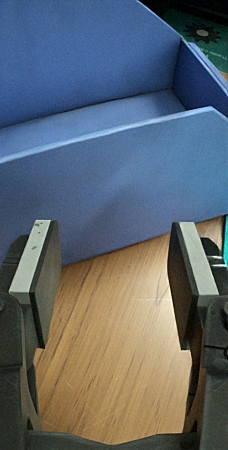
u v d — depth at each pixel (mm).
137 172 169
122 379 211
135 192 186
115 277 243
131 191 183
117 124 301
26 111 290
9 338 67
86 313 230
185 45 272
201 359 67
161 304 235
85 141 136
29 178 143
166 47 280
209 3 891
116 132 138
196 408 58
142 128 141
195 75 274
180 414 202
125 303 234
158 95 322
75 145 136
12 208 158
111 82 296
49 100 289
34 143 289
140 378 212
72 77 276
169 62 296
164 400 206
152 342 223
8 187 143
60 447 50
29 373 81
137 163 162
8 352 64
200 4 904
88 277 242
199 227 264
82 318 228
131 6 234
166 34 267
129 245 255
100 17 234
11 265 95
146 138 148
